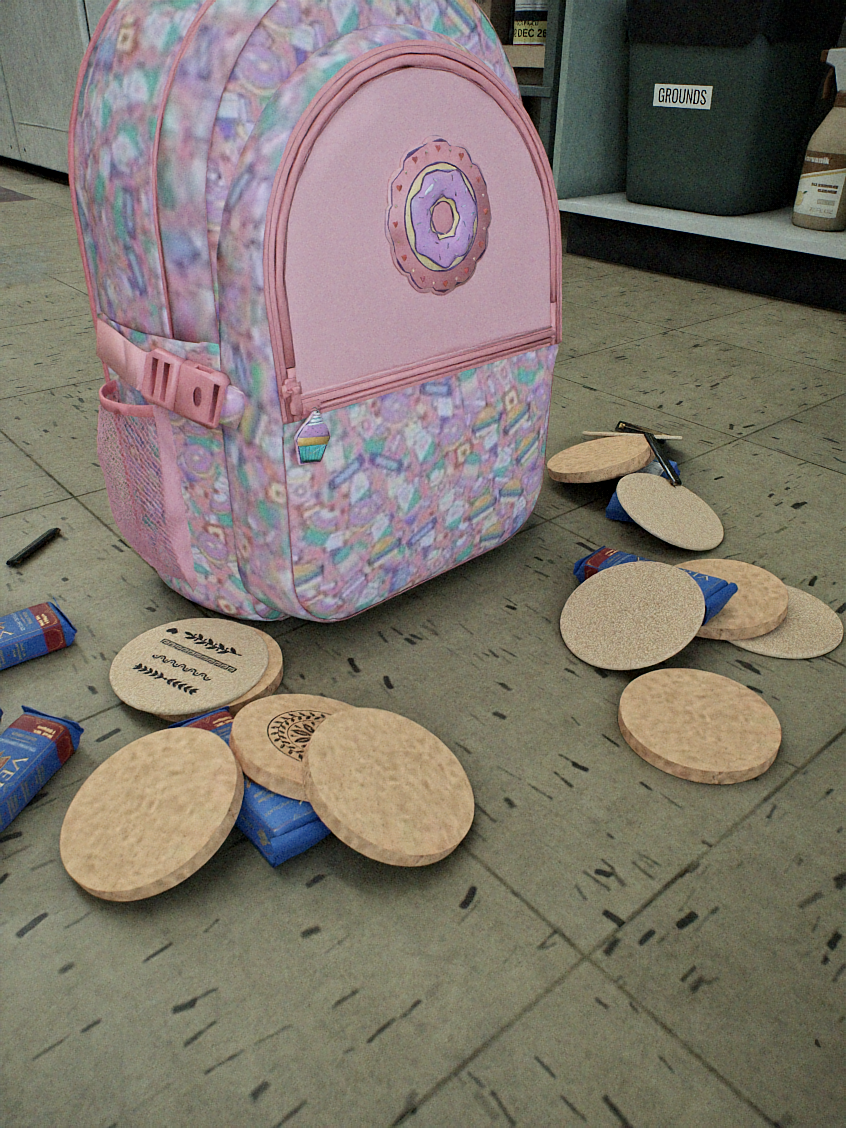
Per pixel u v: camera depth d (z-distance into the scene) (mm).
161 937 400
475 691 558
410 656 589
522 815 468
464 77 516
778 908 419
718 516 777
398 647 598
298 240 468
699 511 756
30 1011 369
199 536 589
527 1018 369
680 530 721
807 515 781
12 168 2888
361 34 473
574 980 385
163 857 411
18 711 535
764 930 409
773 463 880
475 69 520
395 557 603
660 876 435
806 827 464
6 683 558
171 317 508
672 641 567
